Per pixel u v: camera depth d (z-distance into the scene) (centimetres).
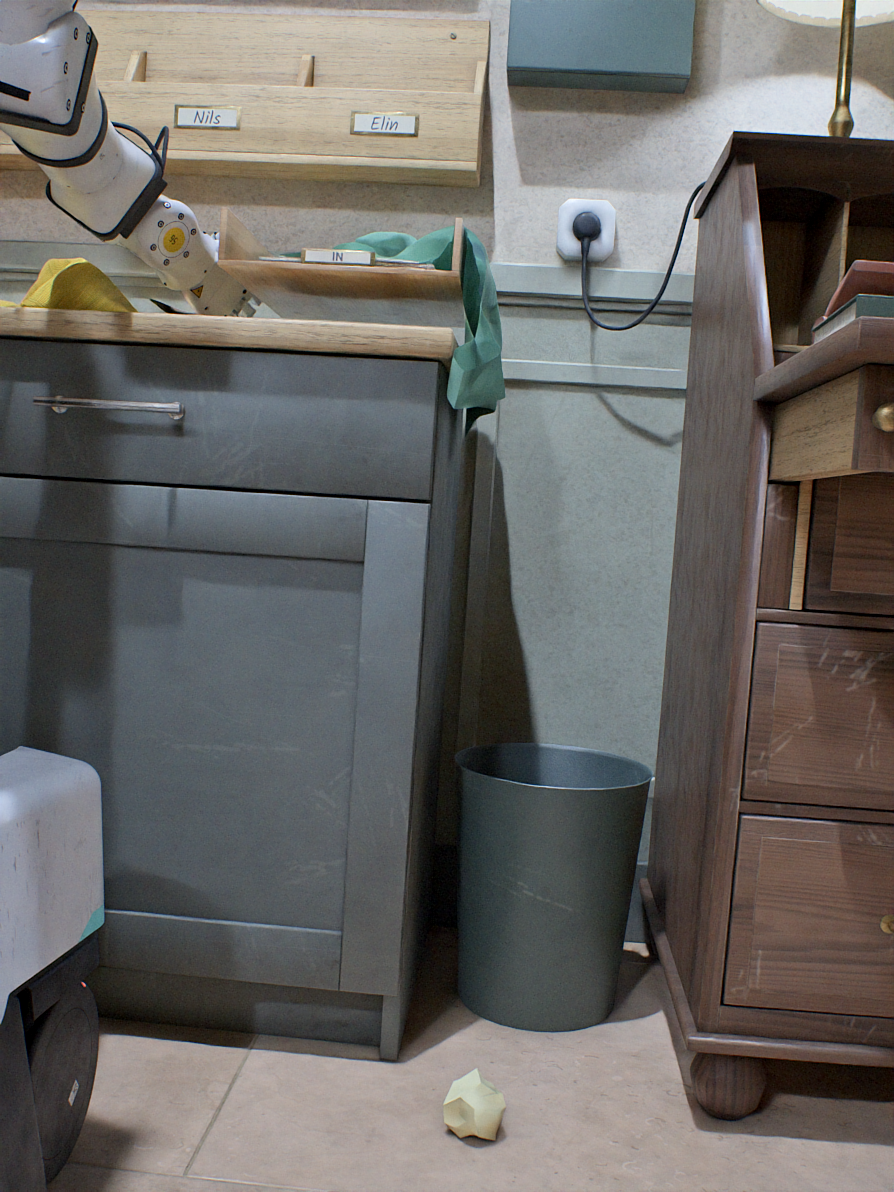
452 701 166.8
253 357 118.7
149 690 122.8
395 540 119.0
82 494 121.1
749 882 112.0
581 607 164.4
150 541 120.9
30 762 95.2
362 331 116.6
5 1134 81.1
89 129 98.3
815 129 157.3
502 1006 135.4
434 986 146.0
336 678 121.3
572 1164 107.0
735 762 111.6
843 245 135.0
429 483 118.4
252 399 119.0
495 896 134.4
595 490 163.1
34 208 165.9
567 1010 134.6
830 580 109.3
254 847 123.3
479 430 163.0
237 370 118.9
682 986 125.0
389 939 122.2
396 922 122.0
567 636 164.9
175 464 120.1
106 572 122.2
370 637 120.0
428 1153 107.3
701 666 128.6
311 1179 101.8
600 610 164.3
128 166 112.8
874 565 108.8
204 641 122.0
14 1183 81.6
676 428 161.6
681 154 158.8
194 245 126.8
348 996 128.3
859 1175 107.5
